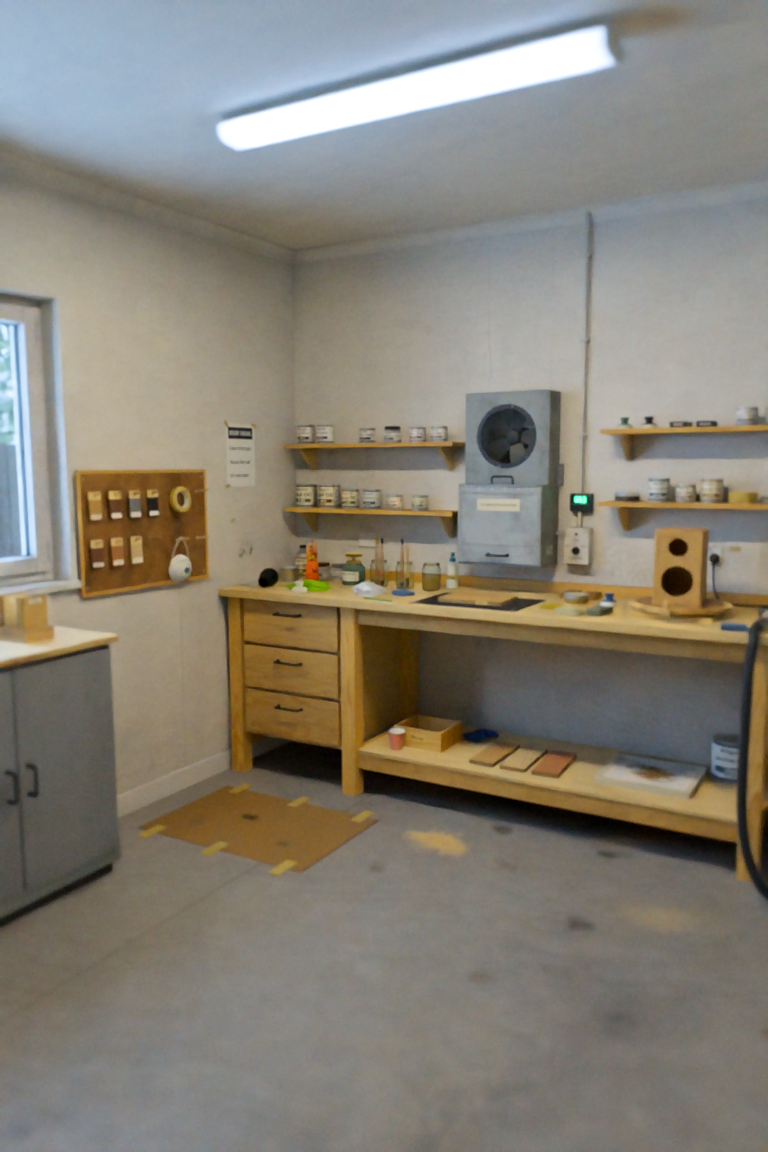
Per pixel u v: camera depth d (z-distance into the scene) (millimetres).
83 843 3107
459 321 4169
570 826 3688
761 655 3082
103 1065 2227
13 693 2827
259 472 4475
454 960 2694
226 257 4163
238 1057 2255
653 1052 2270
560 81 2538
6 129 2887
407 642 4407
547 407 3863
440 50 2346
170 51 2347
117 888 3159
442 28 2228
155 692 3947
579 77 2512
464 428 4219
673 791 3412
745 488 3625
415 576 4424
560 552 4051
